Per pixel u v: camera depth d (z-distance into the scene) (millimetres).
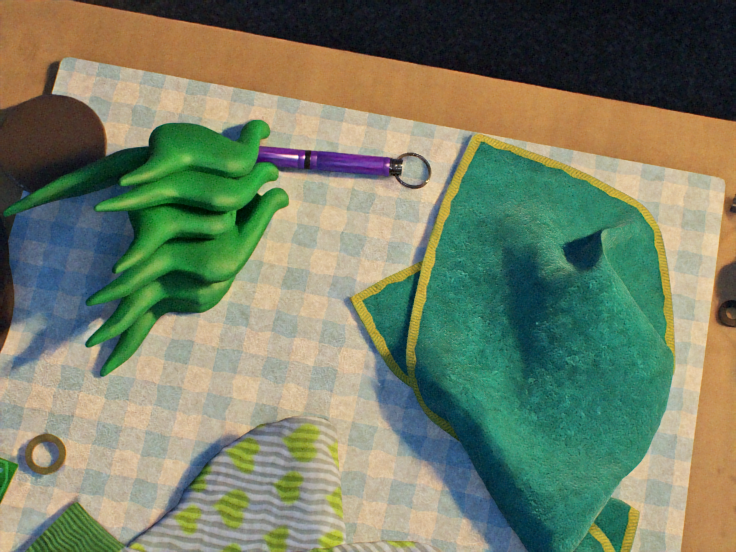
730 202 810
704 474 758
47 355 771
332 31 1980
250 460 741
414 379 759
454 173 807
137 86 825
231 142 765
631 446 748
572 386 749
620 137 822
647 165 813
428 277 784
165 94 823
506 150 812
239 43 839
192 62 834
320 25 1983
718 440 765
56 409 761
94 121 812
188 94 824
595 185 806
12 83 828
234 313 780
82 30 840
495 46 1976
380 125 819
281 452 738
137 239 724
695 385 771
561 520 724
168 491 748
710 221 802
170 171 737
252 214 774
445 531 743
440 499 748
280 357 773
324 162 800
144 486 748
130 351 767
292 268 789
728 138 823
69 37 838
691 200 806
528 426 748
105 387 766
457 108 827
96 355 771
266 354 773
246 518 734
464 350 761
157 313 772
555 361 752
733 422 768
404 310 778
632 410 750
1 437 756
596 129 824
